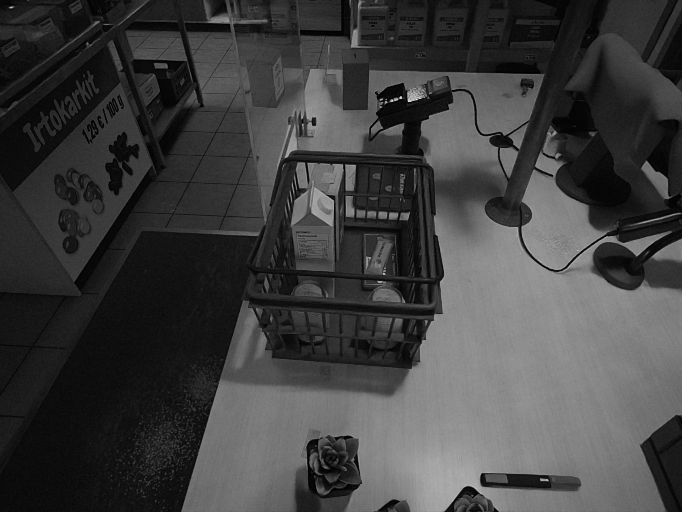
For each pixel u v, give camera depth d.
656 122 0.784
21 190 1.655
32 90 1.673
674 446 0.590
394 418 0.691
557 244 0.964
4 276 1.957
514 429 0.678
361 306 0.630
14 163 1.617
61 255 1.889
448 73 1.593
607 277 0.884
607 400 0.710
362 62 1.298
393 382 0.735
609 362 0.759
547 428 0.679
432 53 2.640
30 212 1.704
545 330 0.806
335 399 0.714
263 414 0.697
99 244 2.202
